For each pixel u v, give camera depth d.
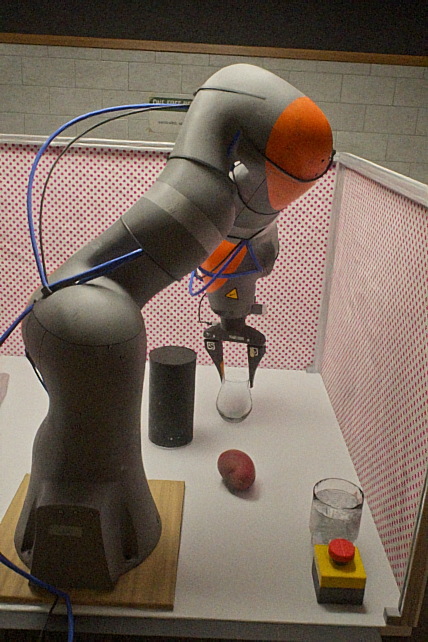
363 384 1.227
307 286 1.631
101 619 0.867
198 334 1.679
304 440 1.356
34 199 1.556
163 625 0.863
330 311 1.601
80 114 2.350
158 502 1.102
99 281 0.860
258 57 2.271
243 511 1.109
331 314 1.586
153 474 1.203
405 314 0.986
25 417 1.385
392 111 2.327
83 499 0.859
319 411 1.488
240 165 1.041
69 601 0.862
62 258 1.608
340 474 1.237
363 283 1.269
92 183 1.542
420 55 2.259
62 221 1.575
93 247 0.898
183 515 1.089
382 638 0.899
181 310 1.656
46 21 2.241
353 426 1.291
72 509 0.847
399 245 1.037
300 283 1.628
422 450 0.878
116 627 0.855
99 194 1.551
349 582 0.897
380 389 1.106
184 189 0.859
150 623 0.865
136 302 0.901
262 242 1.146
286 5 2.210
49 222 1.576
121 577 0.926
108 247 0.887
